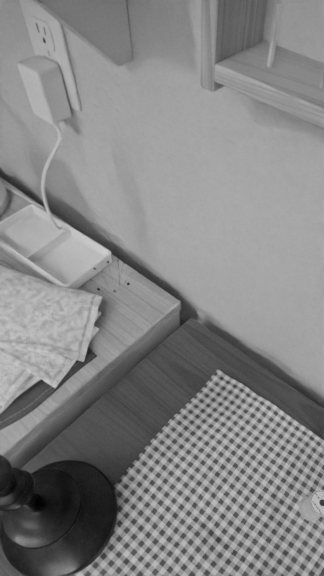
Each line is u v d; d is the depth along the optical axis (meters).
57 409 0.520
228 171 0.422
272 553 0.453
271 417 0.544
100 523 0.438
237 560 0.446
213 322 0.664
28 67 0.467
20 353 0.527
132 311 0.607
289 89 0.266
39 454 0.504
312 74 0.279
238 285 0.547
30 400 0.519
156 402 0.550
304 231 0.409
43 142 0.637
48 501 0.401
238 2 0.267
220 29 0.268
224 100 0.368
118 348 0.570
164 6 0.345
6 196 0.723
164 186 0.509
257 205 0.427
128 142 0.498
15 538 0.391
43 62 0.475
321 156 0.342
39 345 0.527
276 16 0.257
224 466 0.505
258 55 0.292
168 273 0.653
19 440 0.493
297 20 0.285
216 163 0.426
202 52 0.282
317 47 0.288
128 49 0.394
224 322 0.640
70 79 0.484
